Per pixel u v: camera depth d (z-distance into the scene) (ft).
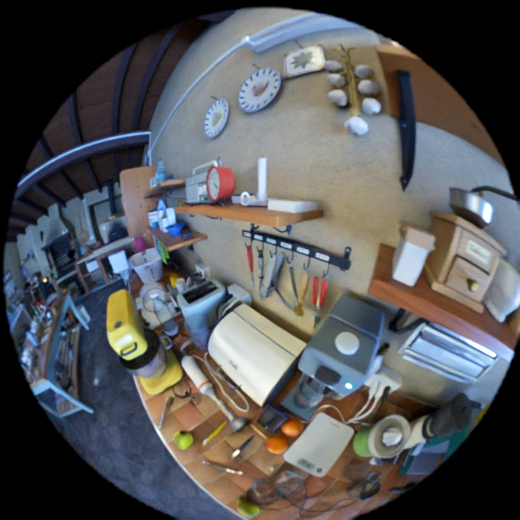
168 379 1.443
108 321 1.017
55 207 2.997
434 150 0.342
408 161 0.415
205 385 1.429
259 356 1.515
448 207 0.438
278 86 0.720
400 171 0.604
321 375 0.641
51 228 3.068
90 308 5.652
